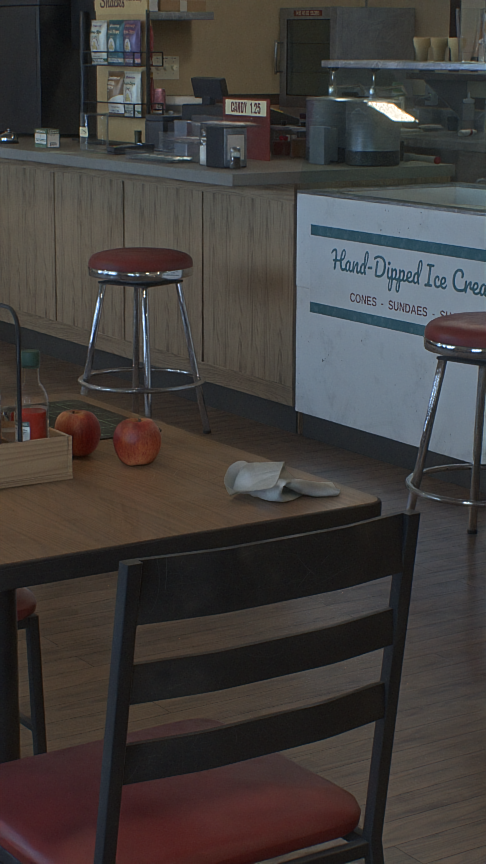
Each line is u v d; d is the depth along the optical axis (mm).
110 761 1912
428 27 9456
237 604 1919
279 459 5978
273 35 9650
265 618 4329
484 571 4721
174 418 6621
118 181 7199
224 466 2617
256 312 6474
